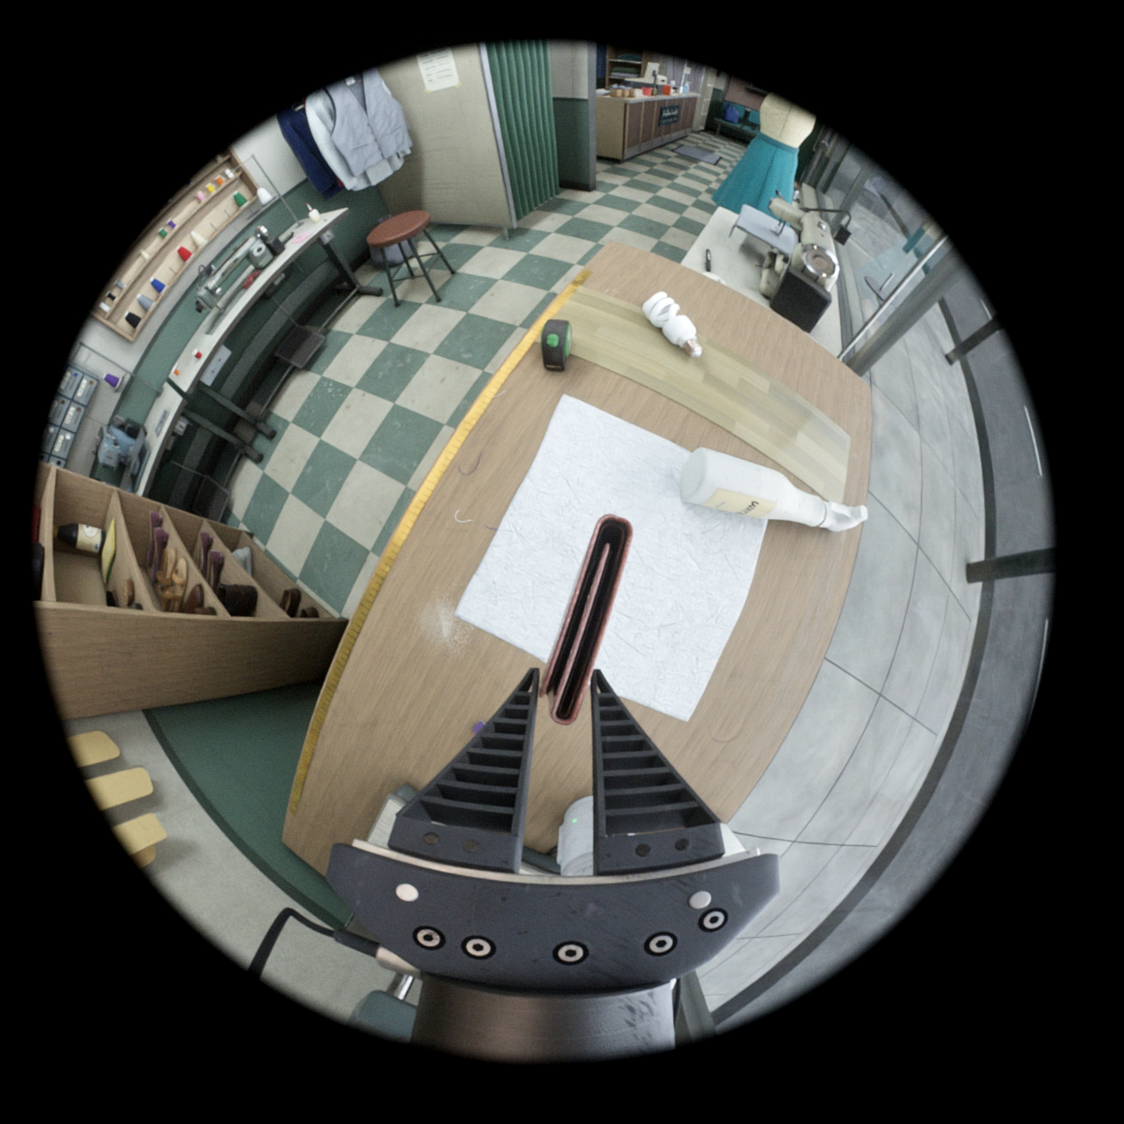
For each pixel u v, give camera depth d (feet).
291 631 3.410
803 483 1.561
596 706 0.450
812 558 1.507
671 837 0.253
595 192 5.823
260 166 1.479
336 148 1.829
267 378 5.500
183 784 1.117
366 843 0.247
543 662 1.535
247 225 2.398
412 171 3.635
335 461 4.998
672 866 0.231
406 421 4.990
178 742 1.410
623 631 1.530
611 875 0.234
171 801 0.887
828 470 1.555
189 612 2.269
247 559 4.401
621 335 1.732
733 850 1.042
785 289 1.903
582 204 5.711
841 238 1.300
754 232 1.971
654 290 1.781
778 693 1.430
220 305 3.038
